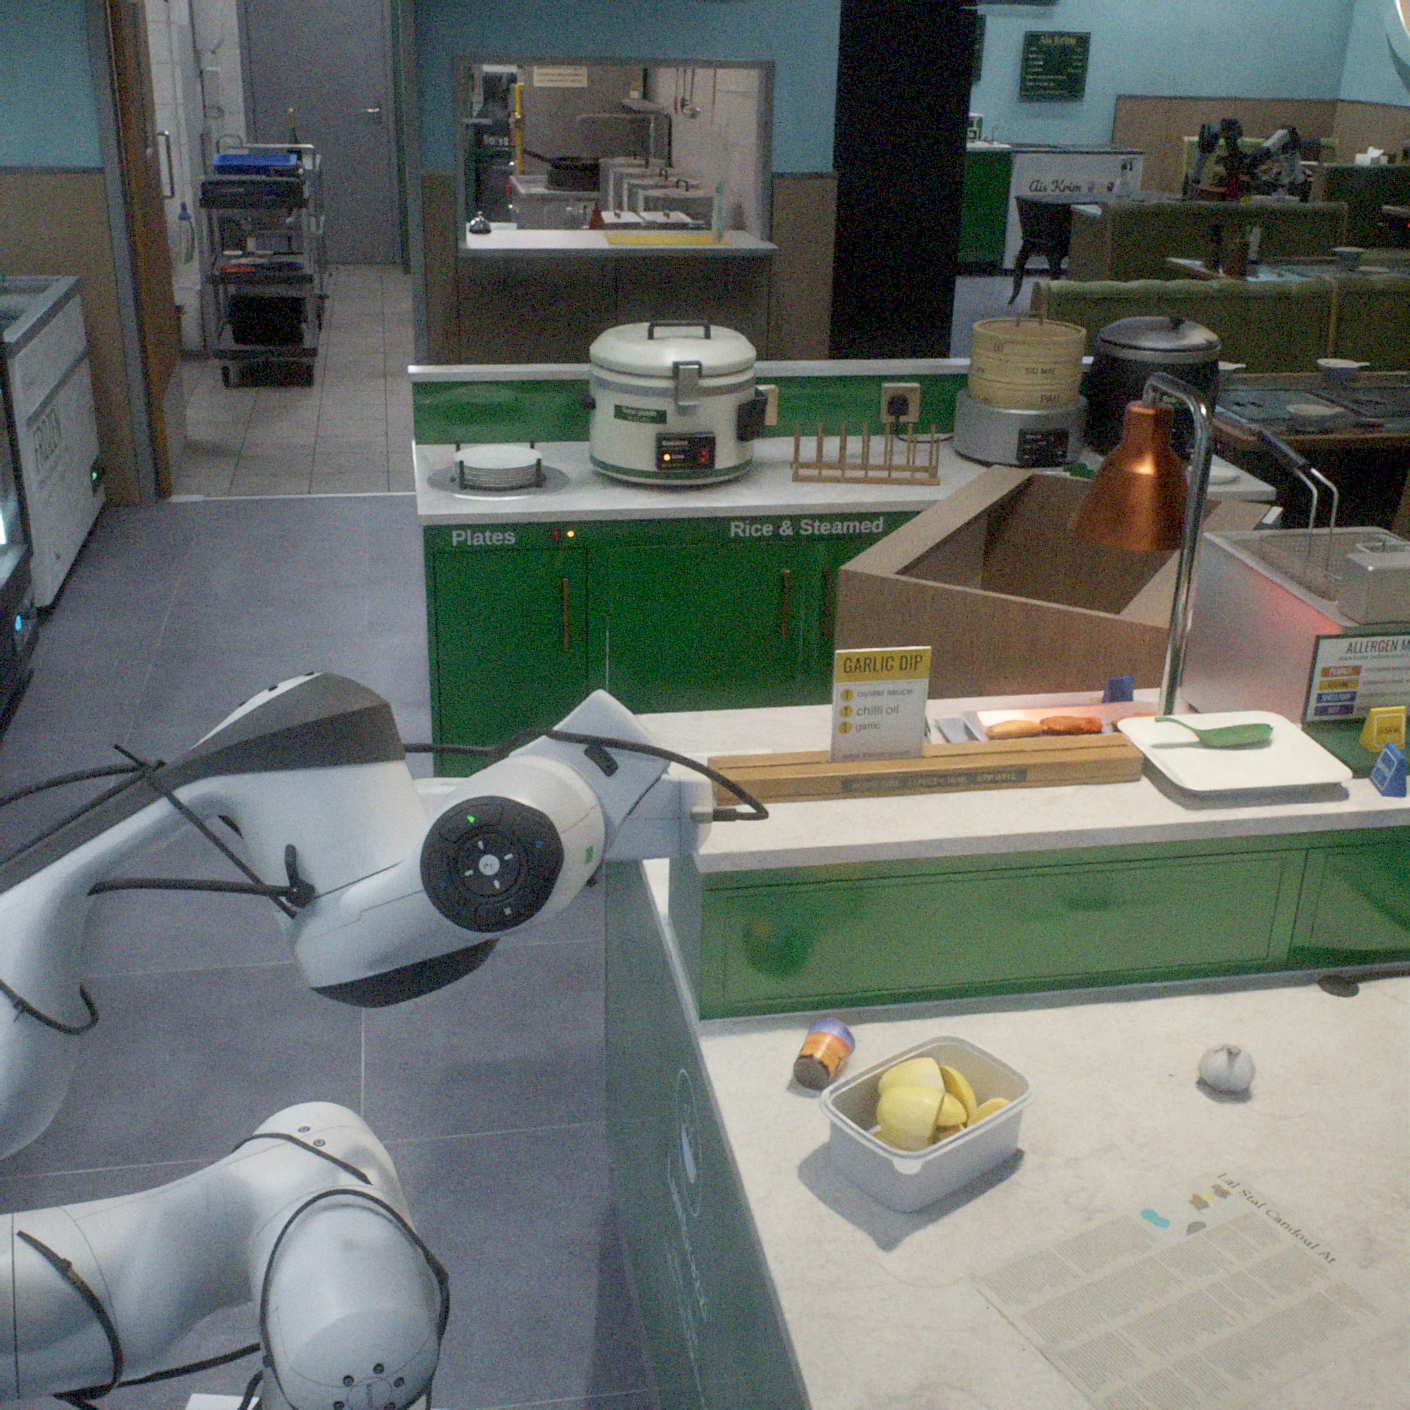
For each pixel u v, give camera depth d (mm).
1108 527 2109
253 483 6475
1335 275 5961
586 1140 2806
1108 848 1695
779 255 6217
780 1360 1377
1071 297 5662
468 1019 3129
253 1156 1104
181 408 6845
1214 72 12284
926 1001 1728
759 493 3505
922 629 2762
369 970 875
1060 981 1749
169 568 5508
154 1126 2814
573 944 3385
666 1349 2067
